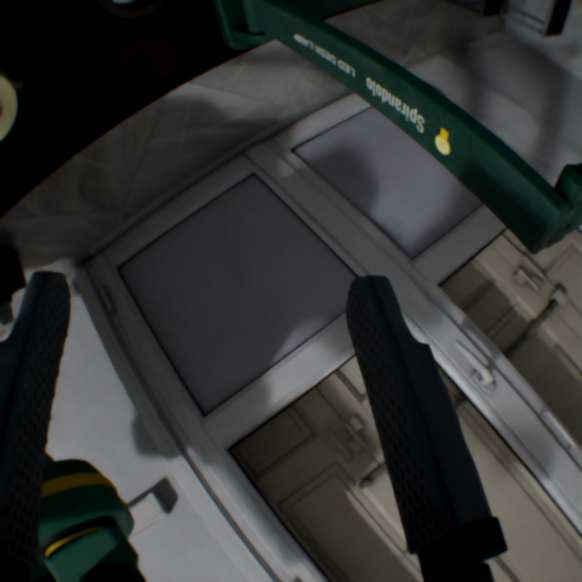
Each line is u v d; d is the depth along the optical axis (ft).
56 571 1.308
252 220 4.079
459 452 0.342
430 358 0.414
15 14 0.492
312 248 3.866
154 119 3.418
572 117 4.352
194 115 3.677
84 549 1.384
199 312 3.733
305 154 4.374
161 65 0.834
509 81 4.712
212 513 2.971
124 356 3.585
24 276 3.397
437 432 0.353
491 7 3.636
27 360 0.321
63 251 3.803
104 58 0.723
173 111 3.486
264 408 3.259
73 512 1.307
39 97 0.684
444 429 0.356
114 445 3.316
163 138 3.656
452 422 0.364
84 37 0.648
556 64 4.900
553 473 2.708
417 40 4.566
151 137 3.555
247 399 3.304
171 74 0.873
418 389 0.382
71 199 3.438
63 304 0.420
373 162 4.226
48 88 0.684
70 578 1.313
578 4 3.601
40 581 1.616
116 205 3.881
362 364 0.476
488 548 0.275
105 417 3.431
